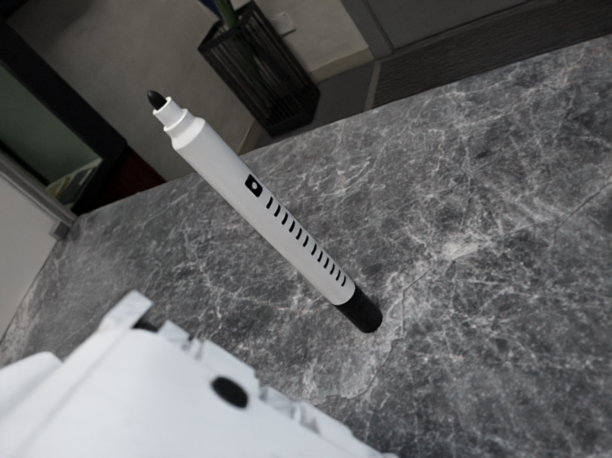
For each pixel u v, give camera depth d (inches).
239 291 12.96
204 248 15.36
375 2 71.05
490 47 62.77
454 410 7.71
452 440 7.39
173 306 14.29
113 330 2.43
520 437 6.81
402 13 71.47
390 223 11.39
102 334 2.40
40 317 19.60
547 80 11.36
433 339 8.81
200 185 18.42
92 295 17.91
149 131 64.69
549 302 7.93
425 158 12.14
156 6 69.49
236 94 75.17
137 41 65.37
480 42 64.86
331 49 79.62
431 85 64.83
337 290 8.73
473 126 11.86
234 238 14.74
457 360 8.26
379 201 12.10
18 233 22.56
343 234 12.07
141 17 66.65
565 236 8.52
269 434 2.19
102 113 58.71
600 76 10.40
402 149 12.89
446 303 9.14
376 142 13.75
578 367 6.96
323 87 82.93
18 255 22.36
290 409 3.07
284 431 2.34
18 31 50.20
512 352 7.77
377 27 73.79
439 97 13.43
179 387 2.05
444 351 8.52
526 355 7.59
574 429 6.41
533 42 58.24
